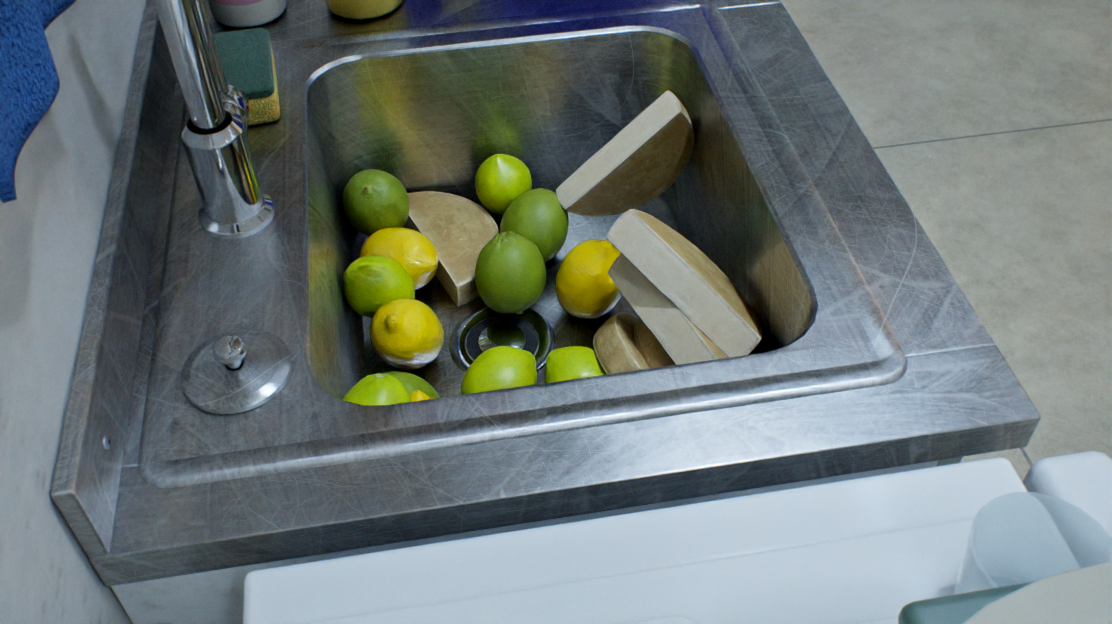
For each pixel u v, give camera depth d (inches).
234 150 28.25
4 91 13.87
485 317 36.89
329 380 29.19
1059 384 68.97
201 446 24.74
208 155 28.00
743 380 25.81
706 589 22.02
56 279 23.37
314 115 35.66
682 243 32.53
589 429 24.99
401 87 37.28
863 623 21.26
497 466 24.30
